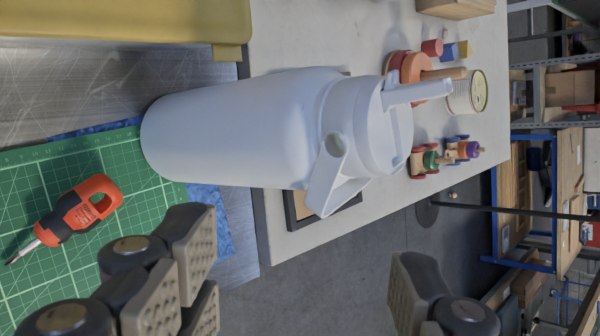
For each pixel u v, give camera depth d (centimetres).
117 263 8.5
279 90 27.0
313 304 192.1
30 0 23.5
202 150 32.0
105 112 36.6
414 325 10.0
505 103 125.5
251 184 32.1
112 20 26.9
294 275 182.2
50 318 6.6
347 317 211.4
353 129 24.0
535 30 431.0
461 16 92.8
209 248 11.4
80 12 25.5
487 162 116.3
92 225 32.8
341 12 67.4
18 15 23.0
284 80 27.5
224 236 46.3
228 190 46.6
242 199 48.0
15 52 31.4
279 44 57.9
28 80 32.2
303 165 26.5
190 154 33.3
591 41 492.0
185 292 9.9
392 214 238.5
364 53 72.3
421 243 265.2
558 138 277.3
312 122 25.9
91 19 25.9
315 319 193.5
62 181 33.9
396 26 79.5
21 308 32.1
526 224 370.9
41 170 32.8
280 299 176.6
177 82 41.5
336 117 24.6
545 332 513.5
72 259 34.7
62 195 32.2
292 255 61.3
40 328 6.4
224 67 45.5
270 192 57.7
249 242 49.0
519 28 392.3
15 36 23.8
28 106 32.2
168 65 40.7
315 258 191.8
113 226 37.1
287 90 26.5
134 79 38.3
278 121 26.2
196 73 43.0
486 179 342.8
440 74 73.0
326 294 198.6
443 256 289.4
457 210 303.2
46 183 33.1
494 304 306.9
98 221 33.1
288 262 179.2
